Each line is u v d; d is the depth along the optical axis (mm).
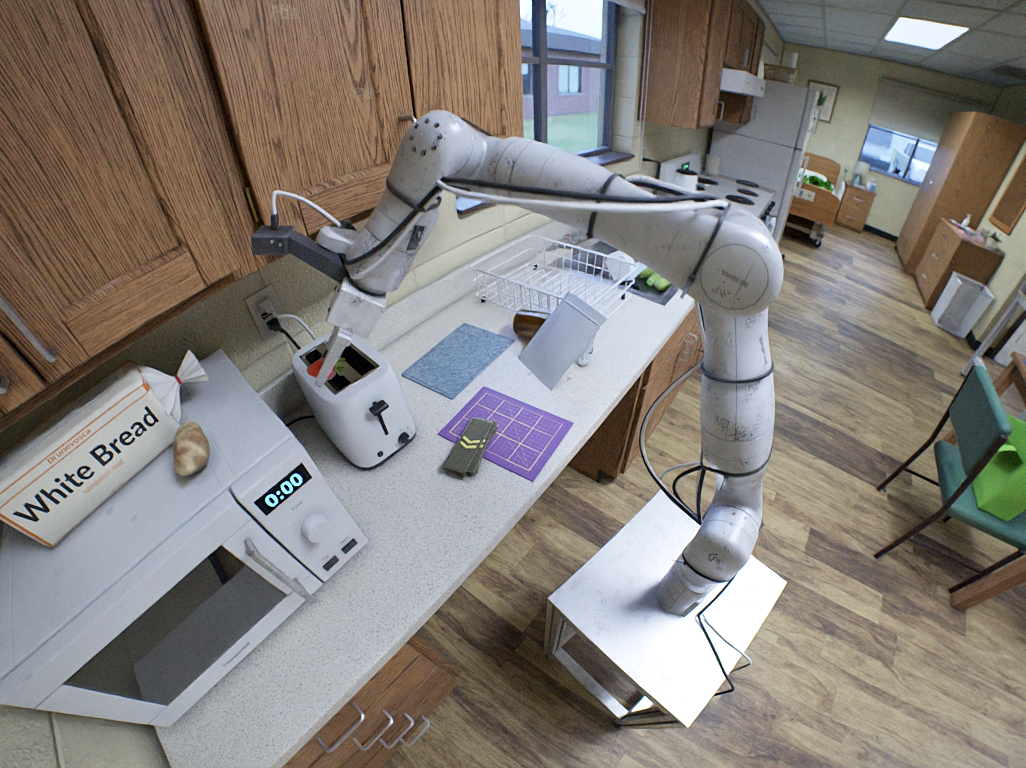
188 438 406
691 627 698
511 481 768
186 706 407
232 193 391
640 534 861
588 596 764
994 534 942
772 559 1427
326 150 455
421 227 400
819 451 1813
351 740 630
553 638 957
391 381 725
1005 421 803
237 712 434
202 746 387
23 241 221
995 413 848
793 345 2482
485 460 805
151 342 579
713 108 1596
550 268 1409
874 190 4228
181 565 359
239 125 343
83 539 341
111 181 266
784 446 1853
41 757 224
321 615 568
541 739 1026
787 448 1842
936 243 3005
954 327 2626
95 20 187
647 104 1597
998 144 2261
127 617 308
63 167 225
